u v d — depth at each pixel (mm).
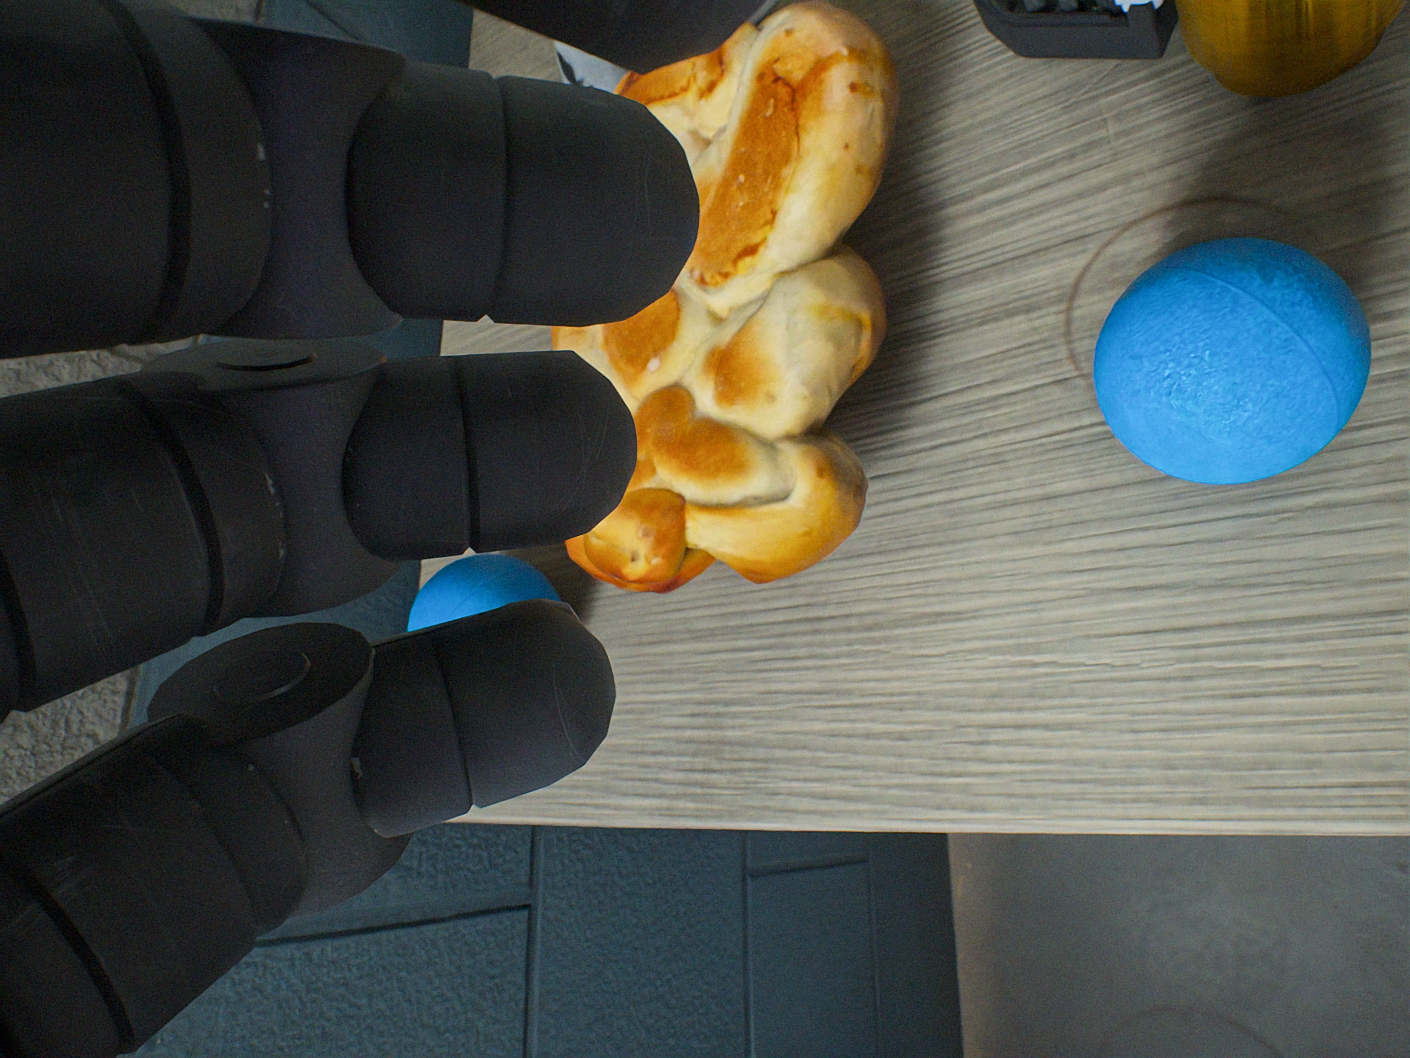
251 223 69
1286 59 249
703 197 306
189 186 64
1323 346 201
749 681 325
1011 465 290
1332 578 233
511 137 79
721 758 323
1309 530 238
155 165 62
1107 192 294
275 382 91
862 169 284
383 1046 441
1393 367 236
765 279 285
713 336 288
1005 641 277
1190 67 288
